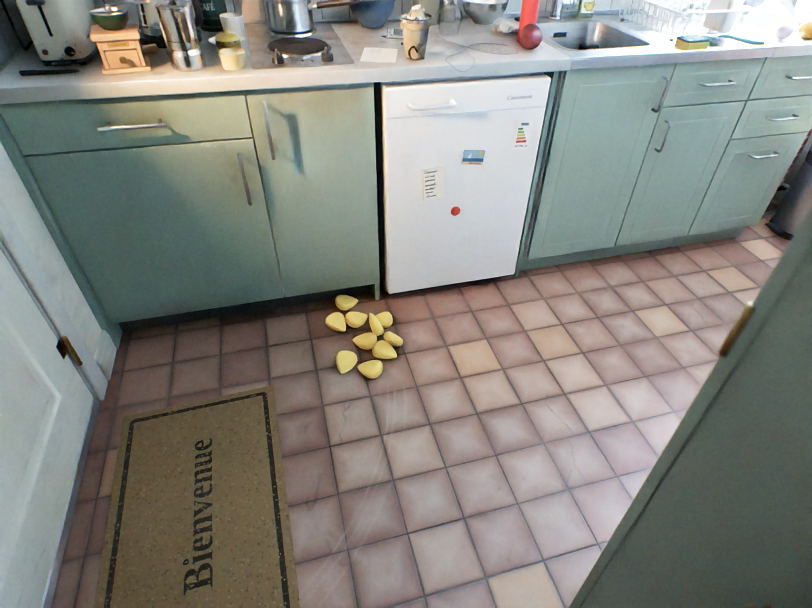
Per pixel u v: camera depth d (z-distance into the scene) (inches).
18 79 50.65
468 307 80.69
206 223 64.10
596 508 55.81
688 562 21.94
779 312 15.83
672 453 21.90
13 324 48.00
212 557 50.48
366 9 67.89
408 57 59.75
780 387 16.22
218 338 73.82
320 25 70.61
